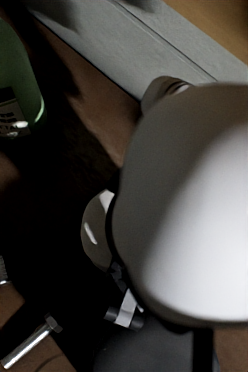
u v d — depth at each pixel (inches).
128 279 10.20
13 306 21.23
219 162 5.70
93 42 22.47
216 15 13.53
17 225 22.11
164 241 5.89
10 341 20.87
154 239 5.97
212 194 5.64
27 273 21.07
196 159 5.75
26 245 21.88
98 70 24.01
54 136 23.16
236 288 5.86
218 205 5.63
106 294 21.31
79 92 23.70
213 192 5.64
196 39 16.74
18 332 20.96
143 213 6.06
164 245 5.90
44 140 23.11
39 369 20.57
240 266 5.74
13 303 21.26
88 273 21.54
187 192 5.70
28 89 19.78
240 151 5.75
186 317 6.41
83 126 23.26
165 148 6.00
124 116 23.37
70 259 21.26
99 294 21.31
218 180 5.66
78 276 21.52
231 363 20.55
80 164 22.80
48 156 22.91
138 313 15.77
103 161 22.82
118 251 13.25
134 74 21.95
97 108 23.49
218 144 5.78
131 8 18.16
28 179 22.64
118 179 14.05
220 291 5.89
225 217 5.63
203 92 6.39
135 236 6.24
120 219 6.64
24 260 21.22
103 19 20.25
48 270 21.09
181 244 5.78
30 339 20.41
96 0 19.51
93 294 21.32
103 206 19.20
